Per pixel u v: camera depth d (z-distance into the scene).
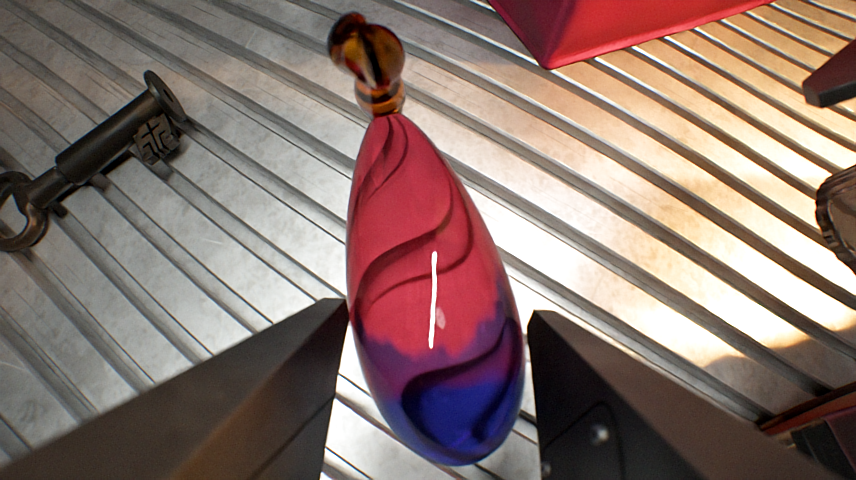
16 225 0.203
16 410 0.165
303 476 0.075
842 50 0.088
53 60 0.254
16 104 0.253
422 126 0.229
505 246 0.203
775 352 0.182
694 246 0.205
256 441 0.053
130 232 0.203
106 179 0.229
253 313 0.200
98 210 0.207
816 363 0.180
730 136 0.235
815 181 0.223
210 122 0.230
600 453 0.062
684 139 0.231
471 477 0.173
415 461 0.165
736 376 0.178
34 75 0.249
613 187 0.217
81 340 0.179
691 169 0.223
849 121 0.243
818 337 0.195
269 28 0.277
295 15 0.265
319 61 0.248
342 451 0.166
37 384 0.170
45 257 0.196
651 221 0.212
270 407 0.059
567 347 0.085
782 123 0.240
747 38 0.278
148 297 0.201
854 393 0.169
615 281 0.197
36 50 0.258
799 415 0.165
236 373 0.058
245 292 0.192
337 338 0.107
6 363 0.173
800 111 0.245
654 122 0.235
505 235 0.205
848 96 0.079
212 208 0.222
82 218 0.205
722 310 0.191
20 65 0.253
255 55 0.253
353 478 0.172
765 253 0.213
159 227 0.205
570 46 0.233
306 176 0.216
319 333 0.088
